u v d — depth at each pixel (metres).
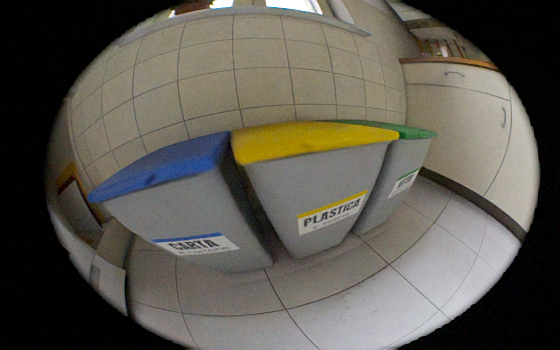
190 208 0.104
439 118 0.372
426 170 0.603
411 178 0.257
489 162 0.177
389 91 0.428
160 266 0.217
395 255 0.259
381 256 0.272
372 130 0.140
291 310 0.147
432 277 0.126
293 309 0.150
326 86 0.345
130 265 0.152
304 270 0.273
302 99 0.351
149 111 0.202
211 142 0.141
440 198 0.428
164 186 0.080
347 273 0.244
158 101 0.199
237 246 0.167
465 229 0.212
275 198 0.132
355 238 0.358
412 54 0.296
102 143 0.146
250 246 0.182
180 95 0.221
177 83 0.195
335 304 0.153
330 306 0.150
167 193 0.088
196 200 0.102
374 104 0.444
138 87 0.136
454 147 0.356
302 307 0.156
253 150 0.090
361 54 0.284
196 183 0.095
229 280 0.234
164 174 0.074
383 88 0.410
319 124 0.216
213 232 0.133
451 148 0.375
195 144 0.152
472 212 0.258
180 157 0.092
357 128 0.155
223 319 0.092
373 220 0.311
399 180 0.225
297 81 0.311
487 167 0.192
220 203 0.119
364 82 0.370
